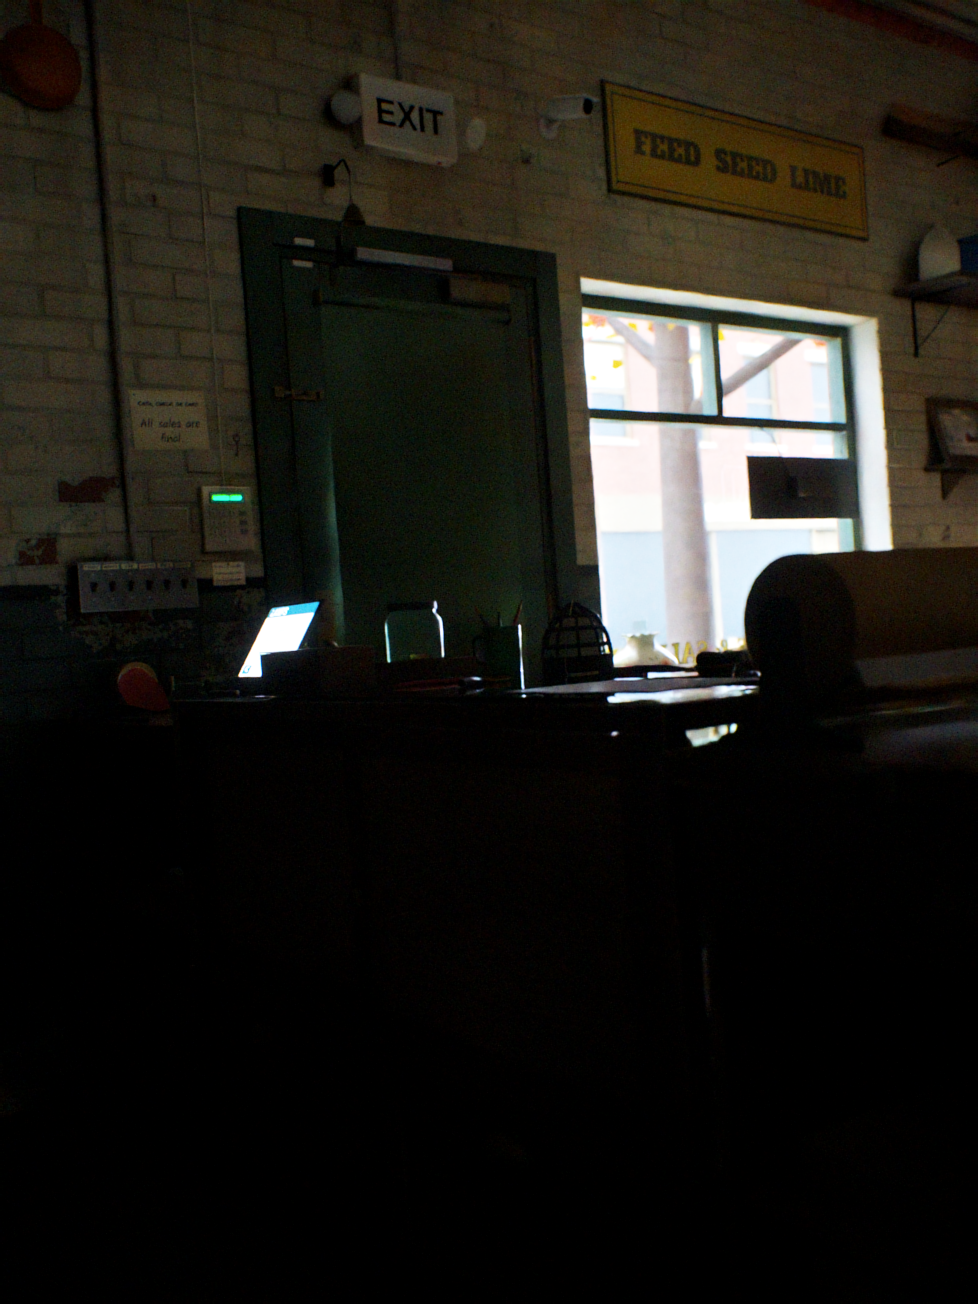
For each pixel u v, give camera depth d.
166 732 2.490
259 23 3.437
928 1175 1.255
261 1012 2.245
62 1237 2.335
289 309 3.464
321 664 2.095
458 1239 1.787
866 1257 1.236
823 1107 1.446
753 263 4.555
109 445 3.167
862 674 1.233
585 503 4.068
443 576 3.719
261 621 3.393
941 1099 1.446
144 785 3.141
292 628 2.416
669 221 4.315
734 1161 1.360
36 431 3.061
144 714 2.996
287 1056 2.190
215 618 3.319
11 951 2.998
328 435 3.525
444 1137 1.799
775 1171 1.397
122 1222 2.380
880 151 5.000
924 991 1.560
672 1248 1.416
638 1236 1.474
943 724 1.442
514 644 2.413
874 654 1.282
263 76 3.439
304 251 3.496
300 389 3.478
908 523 5.044
